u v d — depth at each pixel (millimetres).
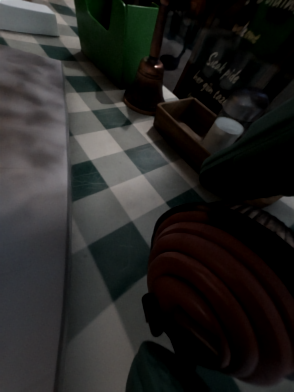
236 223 58
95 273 124
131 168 194
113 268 128
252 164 62
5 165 140
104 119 238
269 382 52
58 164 152
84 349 103
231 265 50
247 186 73
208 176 78
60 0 445
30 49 293
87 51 322
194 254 56
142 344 58
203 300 51
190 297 52
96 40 292
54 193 134
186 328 50
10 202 124
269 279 51
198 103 256
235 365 52
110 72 297
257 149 54
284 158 56
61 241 115
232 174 71
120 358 104
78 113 232
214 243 56
